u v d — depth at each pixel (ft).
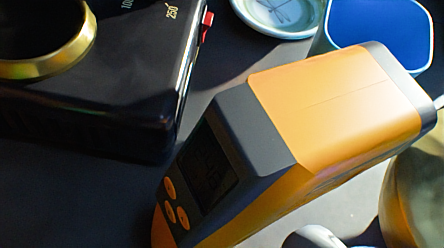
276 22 1.109
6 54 0.698
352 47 0.475
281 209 0.439
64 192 0.819
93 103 0.693
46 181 0.826
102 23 0.786
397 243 0.673
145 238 0.791
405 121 0.422
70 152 0.866
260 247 0.809
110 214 0.807
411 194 0.642
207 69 1.029
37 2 0.769
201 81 1.007
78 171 0.846
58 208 0.801
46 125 0.760
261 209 0.433
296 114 0.390
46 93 0.691
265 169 0.351
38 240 0.765
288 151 0.363
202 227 0.444
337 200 0.883
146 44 0.772
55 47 0.718
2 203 0.792
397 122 0.417
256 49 1.085
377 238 0.849
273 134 0.370
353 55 0.459
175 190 0.474
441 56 1.158
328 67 0.438
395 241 0.679
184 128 0.931
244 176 0.355
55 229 0.779
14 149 0.854
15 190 0.809
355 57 0.458
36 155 0.853
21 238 0.763
